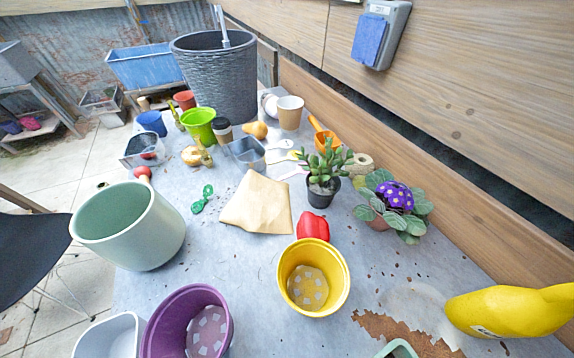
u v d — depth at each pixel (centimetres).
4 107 211.1
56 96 227.3
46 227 98.8
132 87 211.9
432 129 42.7
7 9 175.9
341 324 35.0
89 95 232.8
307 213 42.2
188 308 33.4
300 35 76.5
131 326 34.4
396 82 46.7
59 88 217.1
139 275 41.3
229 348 33.1
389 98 49.9
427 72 39.9
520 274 34.6
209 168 62.3
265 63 148.8
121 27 218.2
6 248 94.2
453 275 39.9
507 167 33.5
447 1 33.5
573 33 23.9
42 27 195.7
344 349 32.7
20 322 107.3
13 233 97.5
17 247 94.1
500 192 44.4
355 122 60.4
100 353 31.2
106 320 30.4
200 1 230.8
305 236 39.8
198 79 63.4
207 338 34.0
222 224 49.0
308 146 68.9
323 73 89.0
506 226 34.2
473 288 38.3
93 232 35.8
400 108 48.0
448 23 34.3
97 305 111.9
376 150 56.3
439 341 33.1
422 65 40.3
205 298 33.9
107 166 190.4
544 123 28.2
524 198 40.1
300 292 38.4
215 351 32.9
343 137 68.5
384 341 33.3
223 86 65.3
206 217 50.5
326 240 39.6
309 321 35.4
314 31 68.0
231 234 47.1
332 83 85.4
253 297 38.1
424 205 39.2
